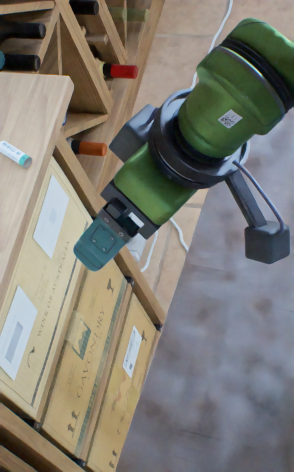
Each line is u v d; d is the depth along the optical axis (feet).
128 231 2.197
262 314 3.192
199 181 2.059
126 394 5.433
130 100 7.237
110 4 7.092
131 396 5.521
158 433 3.087
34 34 5.630
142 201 2.115
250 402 3.059
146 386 3.174
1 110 3.921
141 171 2.078
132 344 5.429
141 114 2.182
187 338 3.219
